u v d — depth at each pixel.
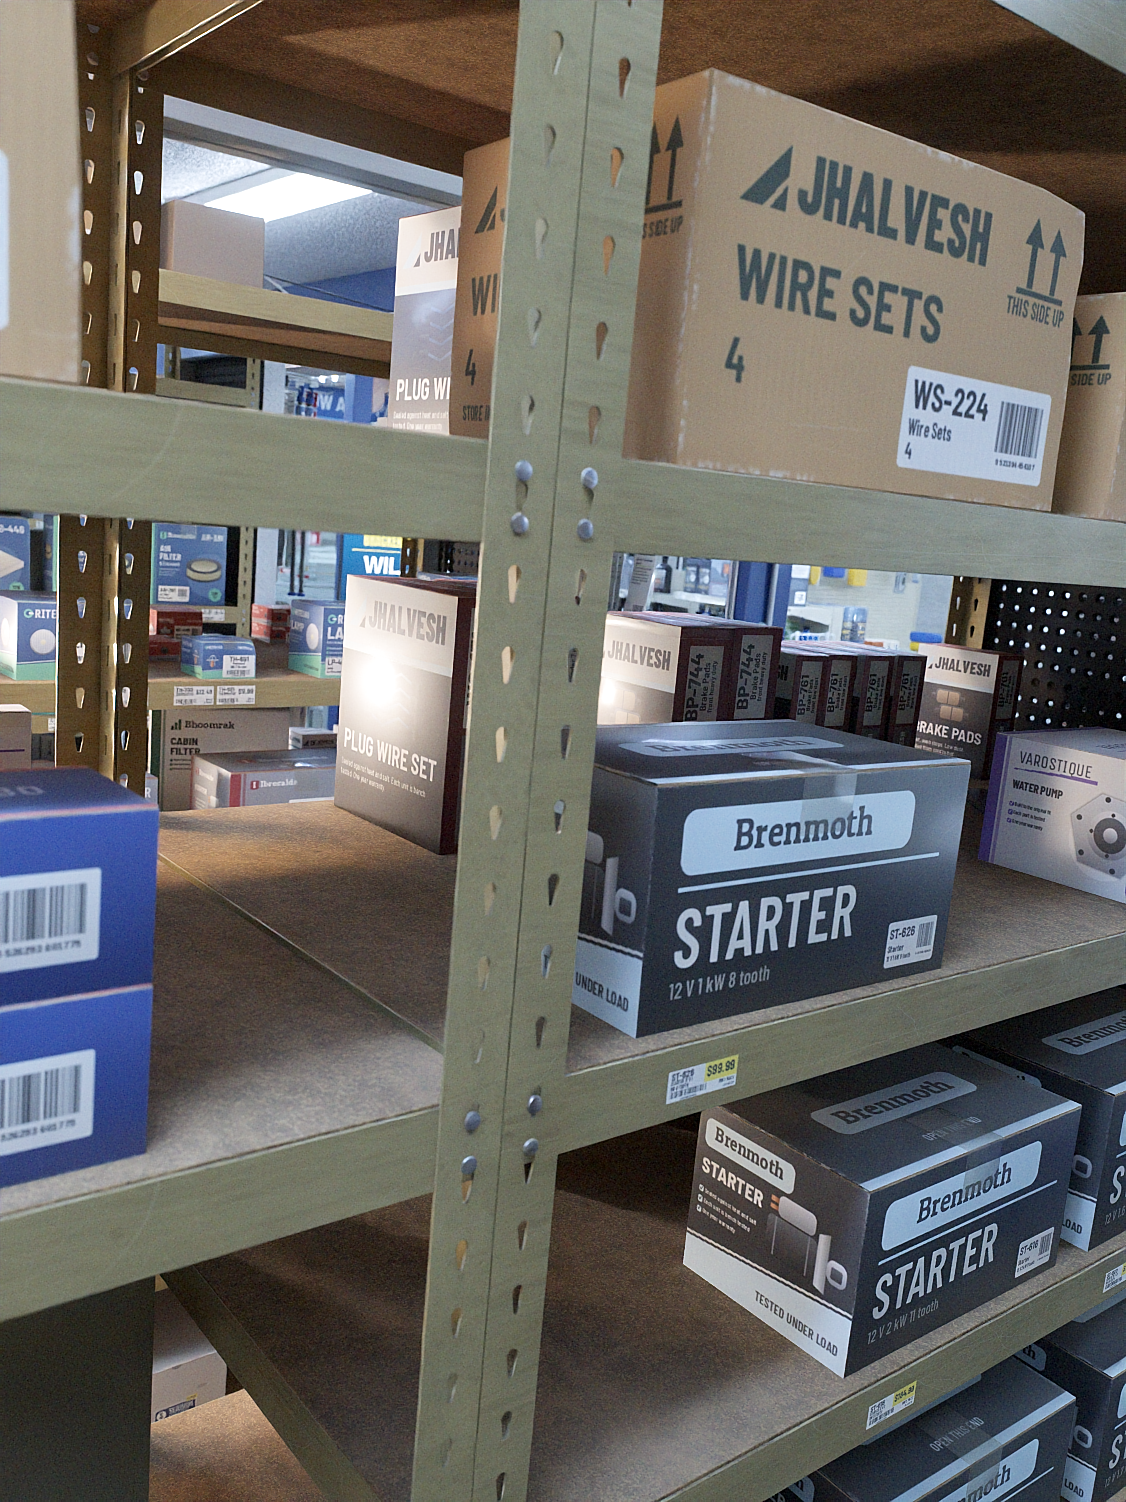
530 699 0.617
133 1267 0.547
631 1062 0.712
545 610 0.613
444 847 1.090
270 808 1.200
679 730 0.906
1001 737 1.220
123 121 0.998
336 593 5.810
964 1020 0.916
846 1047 0.834
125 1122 0.555
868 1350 0.955
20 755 1.013
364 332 2.139
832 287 0.731
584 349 0.597
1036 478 0.870
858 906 0.838
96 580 1.079
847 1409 0.921
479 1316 0.677
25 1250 0.516
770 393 0.719
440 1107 0.634
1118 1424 1.260
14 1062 0.520
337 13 0.922
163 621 2.536
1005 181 0.795
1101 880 1.146
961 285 0.790
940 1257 0.993
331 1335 0.940
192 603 3.594
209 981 0.767
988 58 0.899
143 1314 0.921
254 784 2.198
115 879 0.533
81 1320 0.892
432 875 1.028
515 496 0.591
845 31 0.874
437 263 1.115
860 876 0.833
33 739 3.706
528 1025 0.658
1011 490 0.857
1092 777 1.148
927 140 1.091
